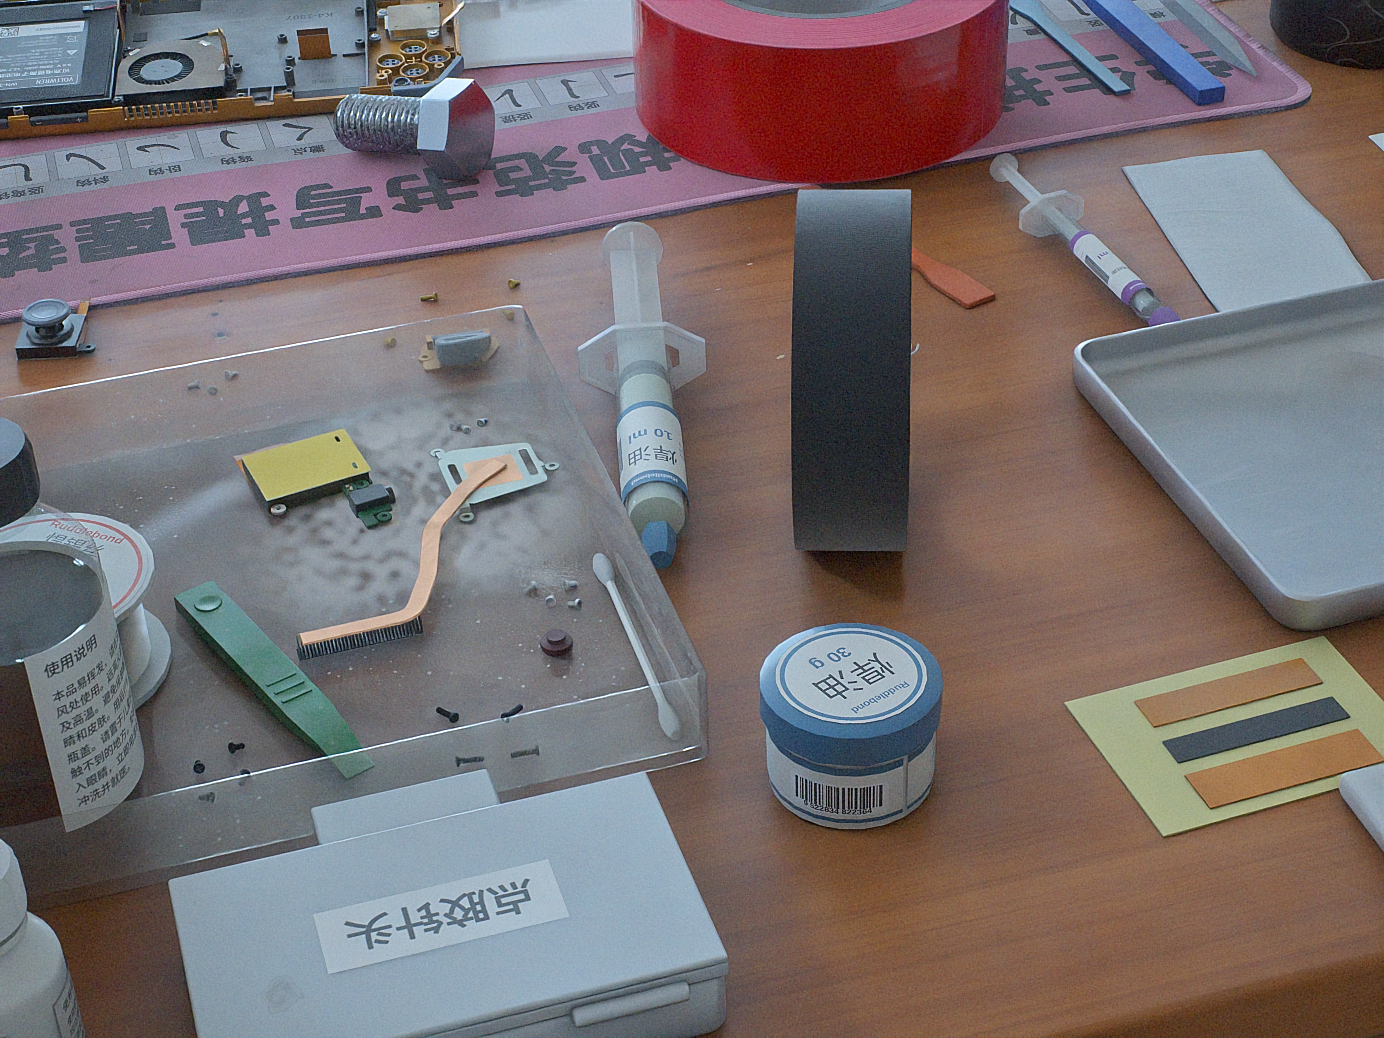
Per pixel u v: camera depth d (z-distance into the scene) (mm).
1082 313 739
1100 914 534
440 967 498
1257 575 616
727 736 587
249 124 858
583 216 795
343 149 840
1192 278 753
